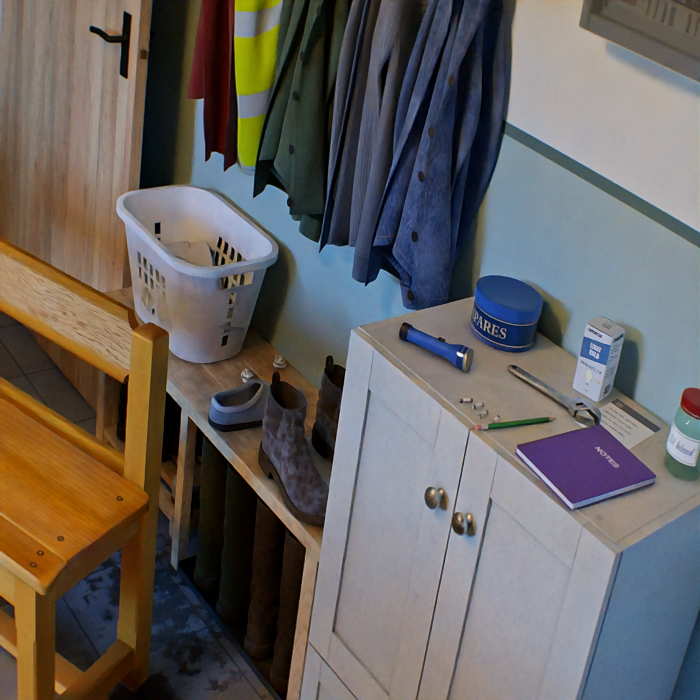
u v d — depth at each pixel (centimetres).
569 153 204.1
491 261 224.6
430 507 185.5
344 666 218.5
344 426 207.0
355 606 213.7
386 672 208.6
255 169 255.1
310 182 249.2
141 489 224.9
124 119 294.4
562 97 203.5
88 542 207.7
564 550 166.2
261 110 262.0
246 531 261.1
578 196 203.9
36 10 328.2
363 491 206.4
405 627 200.6
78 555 205.1
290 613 245.4
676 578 178.5
